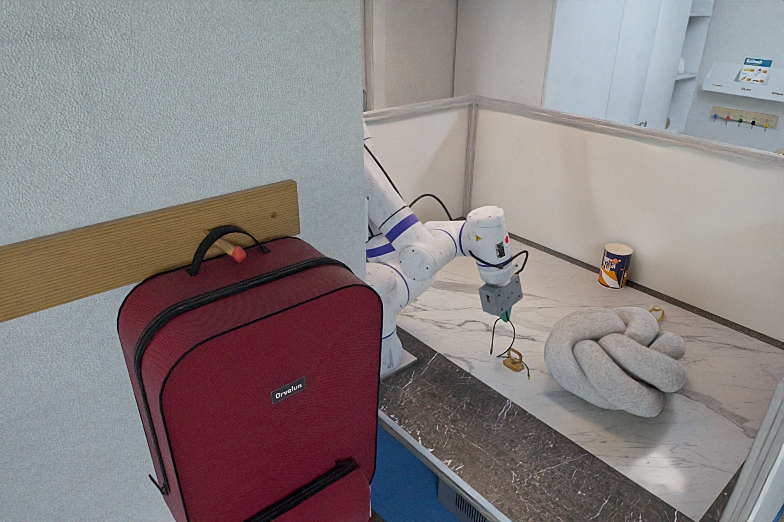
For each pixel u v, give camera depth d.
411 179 2.380
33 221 0.570
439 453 1.323
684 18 3.020
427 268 1.362
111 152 0.596
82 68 0.550
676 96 3.547
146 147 0.618
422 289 1.659
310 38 0.700
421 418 1.432
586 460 1.303
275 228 0.748
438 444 1.350
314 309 0.580
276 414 0.610
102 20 0.546
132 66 0.579
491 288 1.490
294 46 0.690
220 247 0.627
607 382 1.367
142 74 0.588
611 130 1.964
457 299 1.978
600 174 2.082
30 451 0.654
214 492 0.601
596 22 2.505
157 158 0.630
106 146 0.591
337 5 0.707
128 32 0.565
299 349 0.590
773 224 1.669
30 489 0.670
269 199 0.725
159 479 0.707
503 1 2.480
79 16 0.532
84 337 0.649
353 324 0.631
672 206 1.901
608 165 2.045
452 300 1.971
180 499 0.582
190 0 0.592
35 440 0.653
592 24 2.491
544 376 1.587
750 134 3.298
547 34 2.355
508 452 1.326
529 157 2.316
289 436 0.641
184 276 0.600
